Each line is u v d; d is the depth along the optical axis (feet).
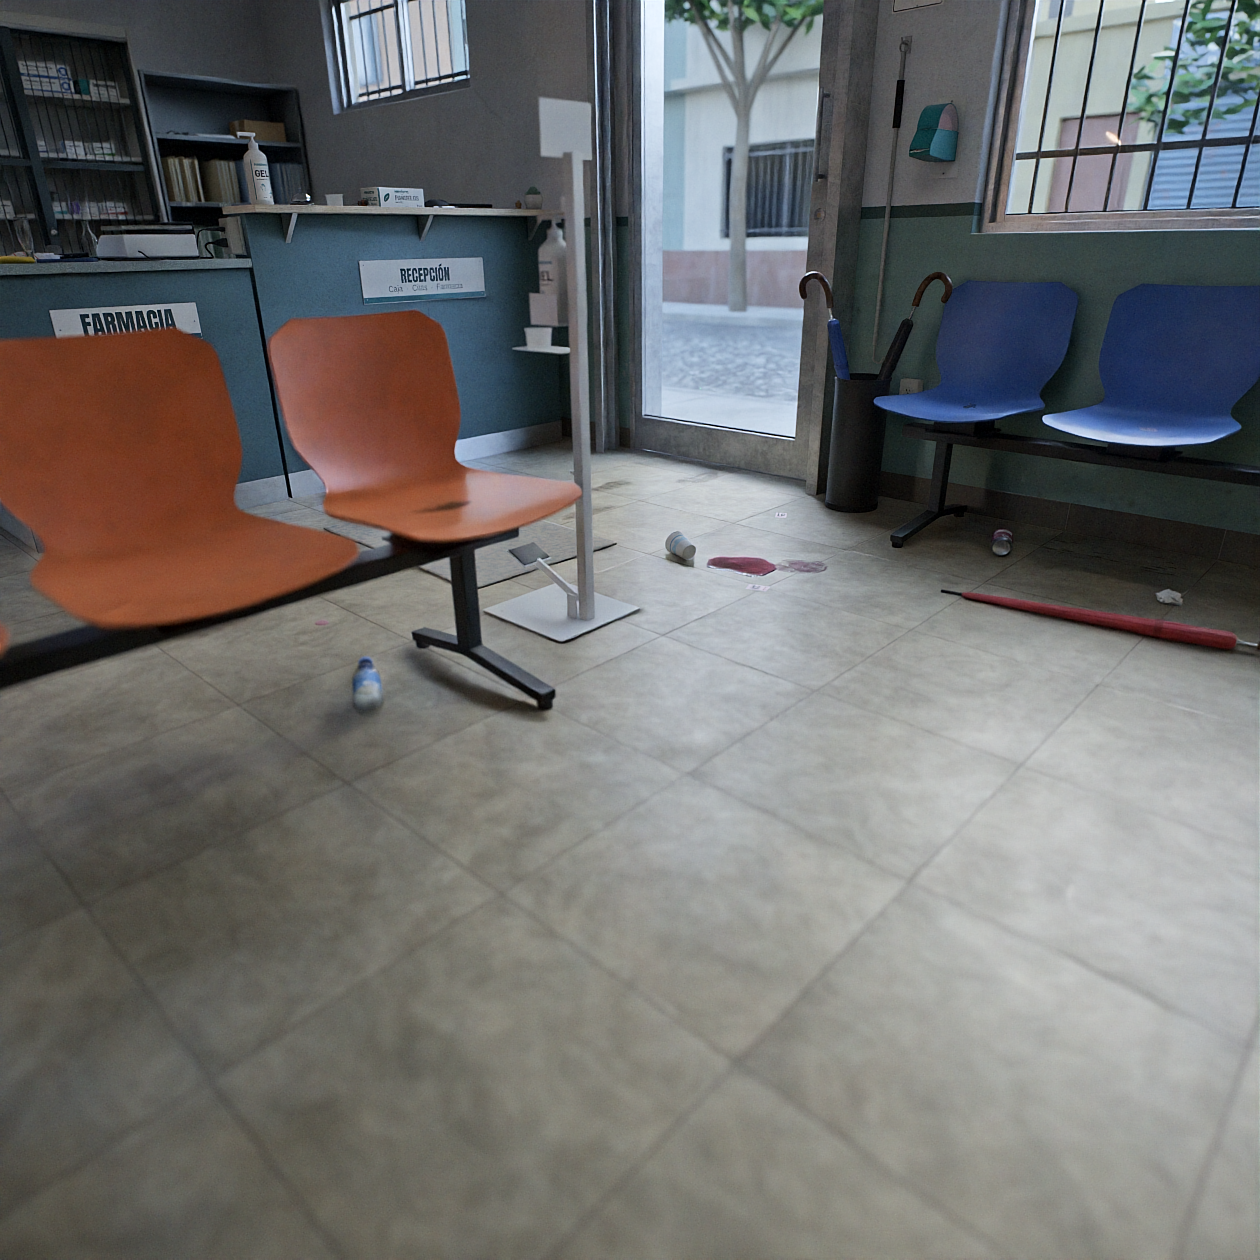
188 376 5.474
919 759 5.673
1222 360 8.295
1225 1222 2.995
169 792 5.441
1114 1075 3.522
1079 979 3.979
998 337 9.643
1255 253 8.106
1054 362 9.239
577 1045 3.689
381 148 16.334
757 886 4.580
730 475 12.571
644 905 4.460
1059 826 5.011
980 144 9.408
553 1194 3.113
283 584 4.703
